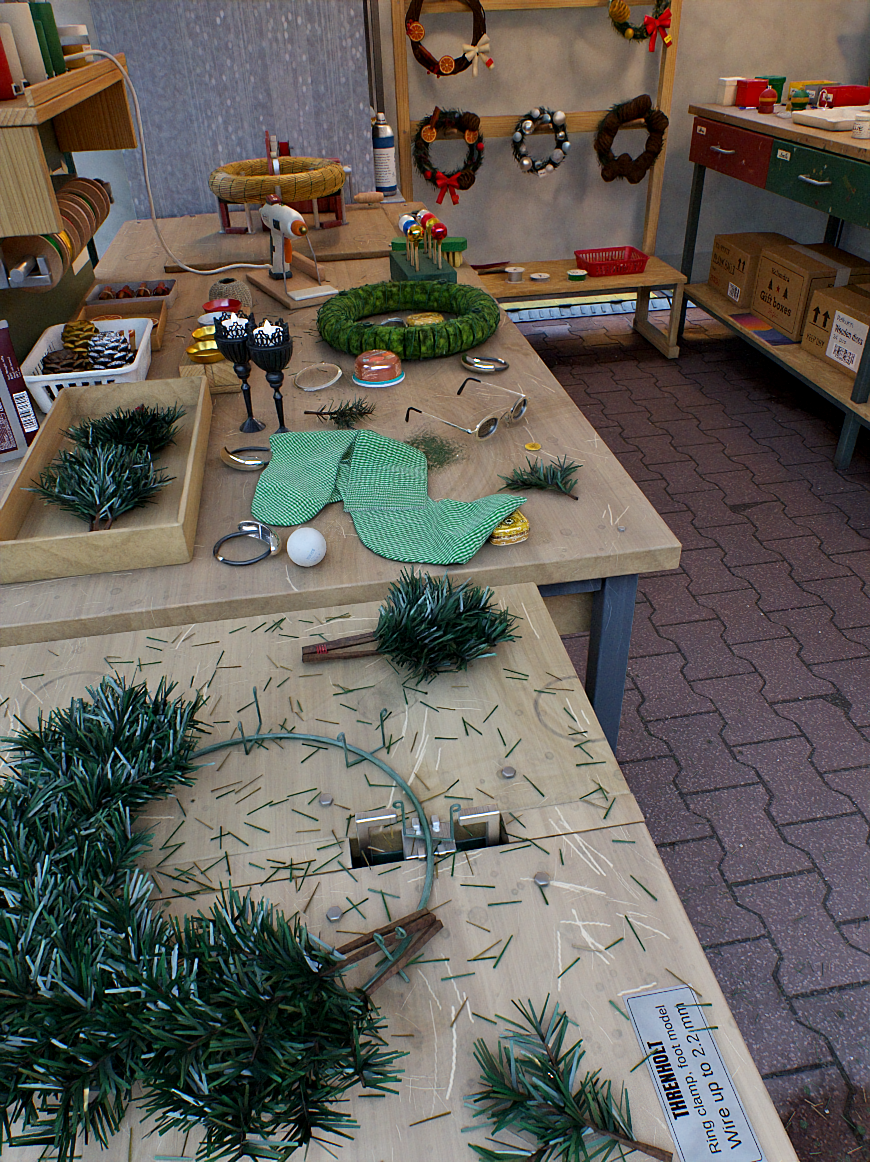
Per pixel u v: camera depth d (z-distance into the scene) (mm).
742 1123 413
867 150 2271
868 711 1763
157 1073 396
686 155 3483
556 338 3704
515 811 574
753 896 1418
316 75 2090
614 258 3451
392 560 833
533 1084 429
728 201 3619
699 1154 402
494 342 1341
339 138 2177
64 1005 423
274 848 556
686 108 3381
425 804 581
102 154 3131
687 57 3278
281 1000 434
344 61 2084
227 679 694
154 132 2101
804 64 3366
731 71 3330
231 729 646
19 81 1050
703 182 3344
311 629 746
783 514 2428
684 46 3254
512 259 3609
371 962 487
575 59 3226
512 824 566
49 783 525
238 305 1368
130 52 2001
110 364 1197
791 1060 1199
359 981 478
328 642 713
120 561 825
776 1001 1269
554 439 1046
